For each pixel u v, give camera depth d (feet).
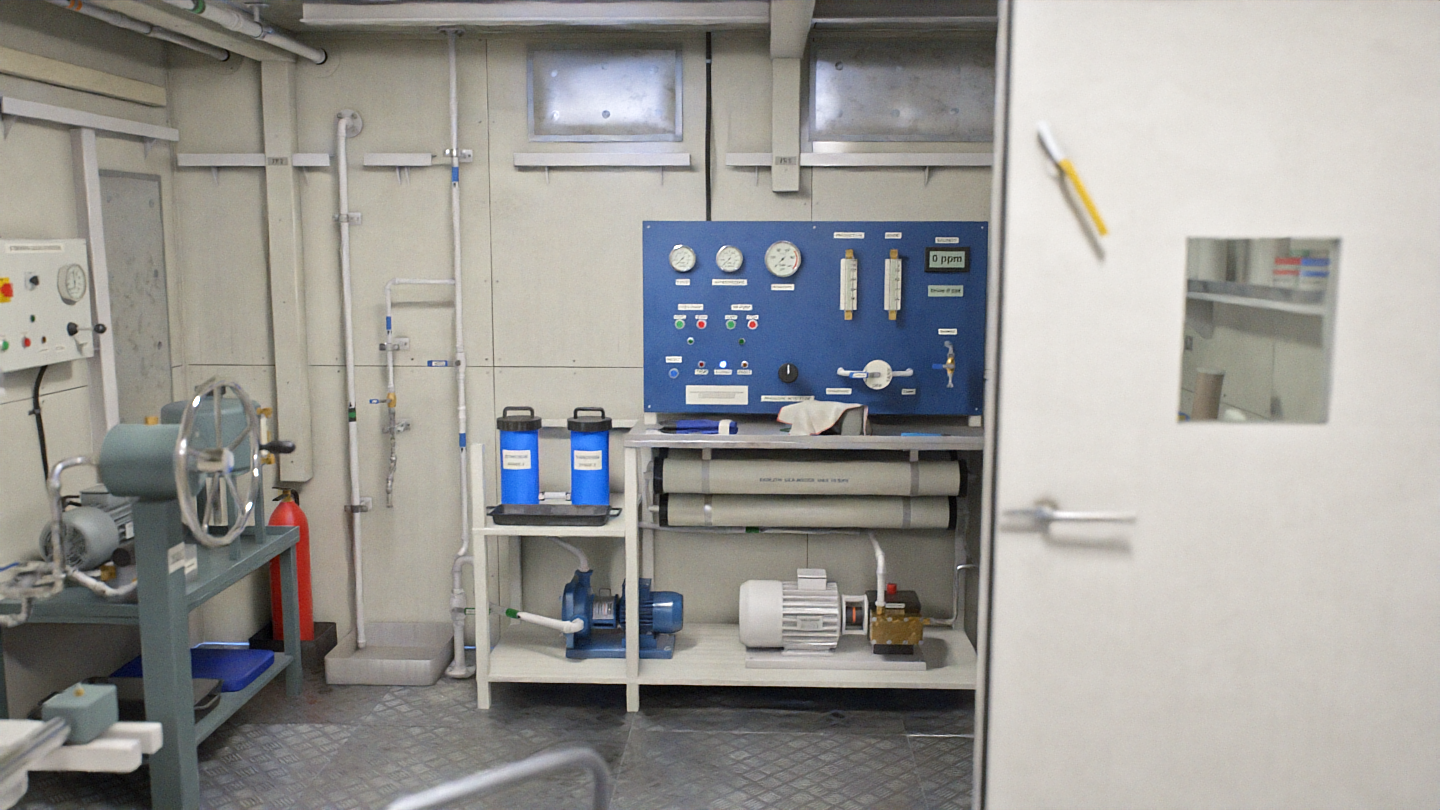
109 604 9.982
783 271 12.683
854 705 12.613
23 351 10.430
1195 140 6.256
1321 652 6.575
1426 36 6.103
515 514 12.279
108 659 12.436
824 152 13.424
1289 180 6.249
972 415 12.926
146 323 12.968
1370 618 6.530
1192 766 6.716
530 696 12.844
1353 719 6.613
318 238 13.772
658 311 12.861
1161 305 6.384
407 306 13.841
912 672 12.555
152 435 9.021
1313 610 6.547
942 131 13.290
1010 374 6.492
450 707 12.535
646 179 13.539
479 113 13.508
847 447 11.930
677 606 12.950
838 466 12.417
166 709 9.357
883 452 13.048
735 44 13.299
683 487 12.474
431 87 13.489
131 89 12.555
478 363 13.901
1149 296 6.382
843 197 13.484
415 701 12.695
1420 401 6.353
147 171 13.158
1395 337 6.318
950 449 11.897
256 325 13.939
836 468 12.402
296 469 13.896
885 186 13.449
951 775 10.962
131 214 12.646
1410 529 6.449
